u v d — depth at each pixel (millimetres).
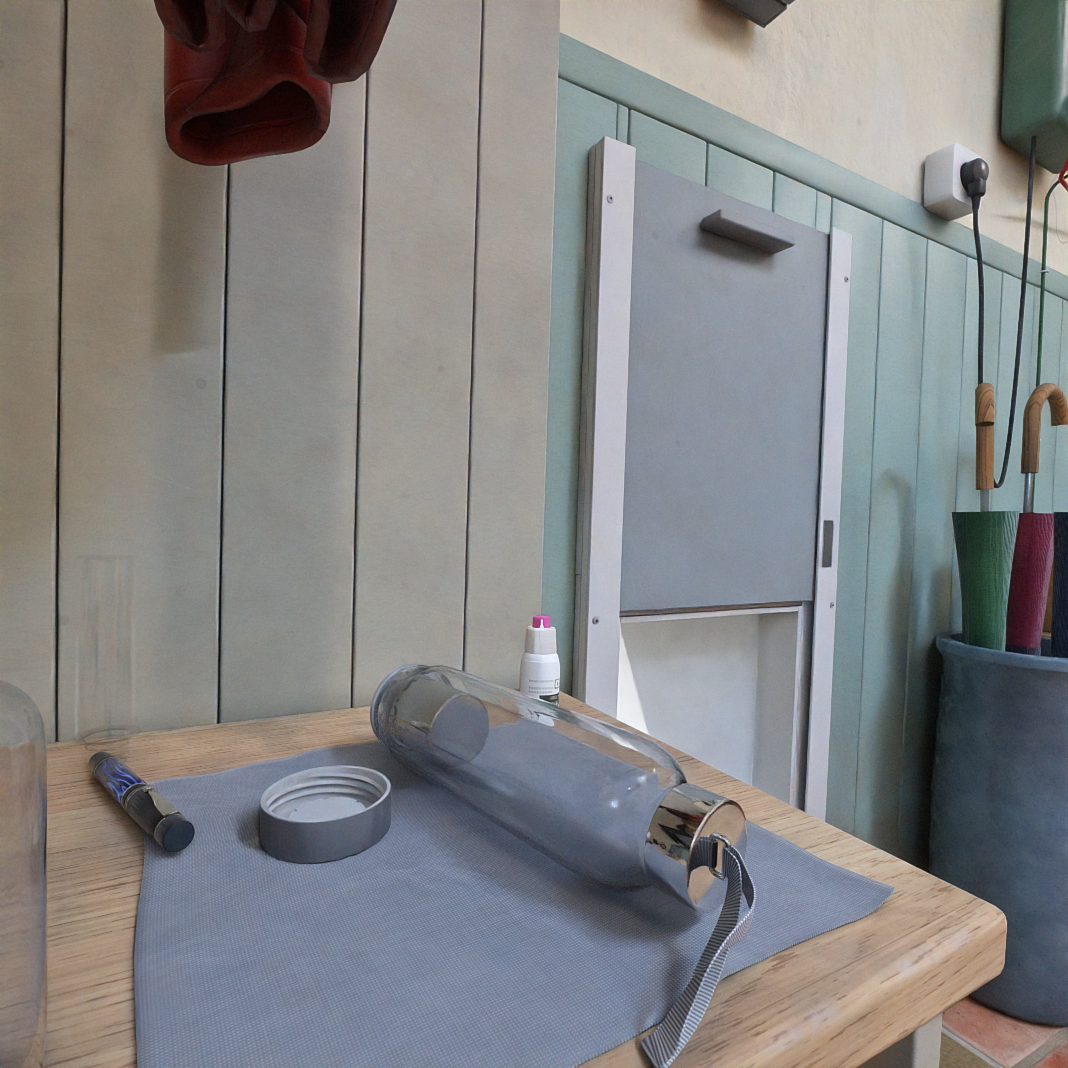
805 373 779
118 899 255
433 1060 183
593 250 627
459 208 549
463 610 567
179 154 406
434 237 539
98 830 308
